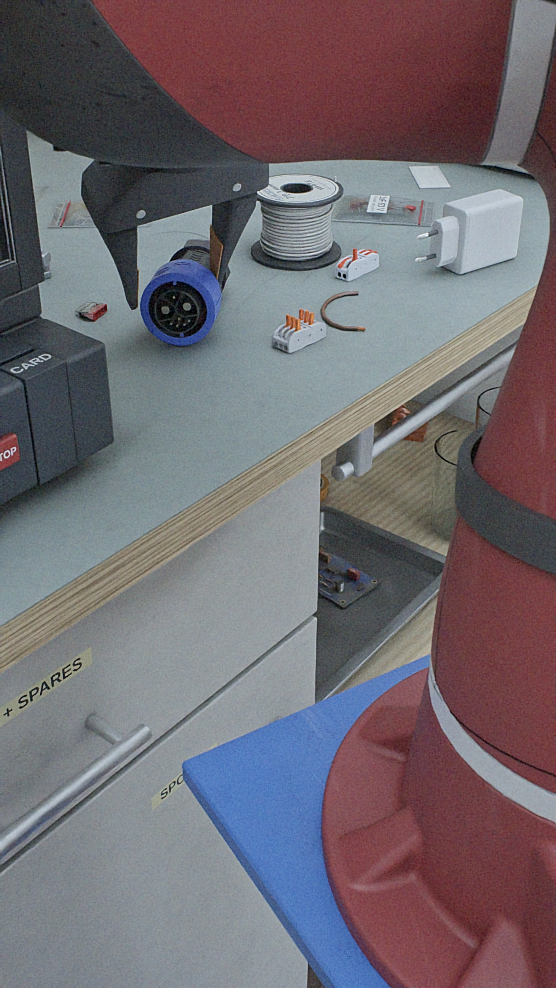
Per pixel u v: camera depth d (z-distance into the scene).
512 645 0.339
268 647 0.761
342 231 0.922
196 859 0.791
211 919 0.844
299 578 0.759
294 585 0.757
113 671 0.632
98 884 0.702
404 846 0.417
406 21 0.297
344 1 0.295
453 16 0.294
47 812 0.574
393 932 0.403
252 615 0.729
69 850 0.663
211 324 0.735
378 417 0.719
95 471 0.622
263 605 0.735
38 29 0.312
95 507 0.593
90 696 0.624
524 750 0.349
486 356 1.278
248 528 0.687
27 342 0.588
